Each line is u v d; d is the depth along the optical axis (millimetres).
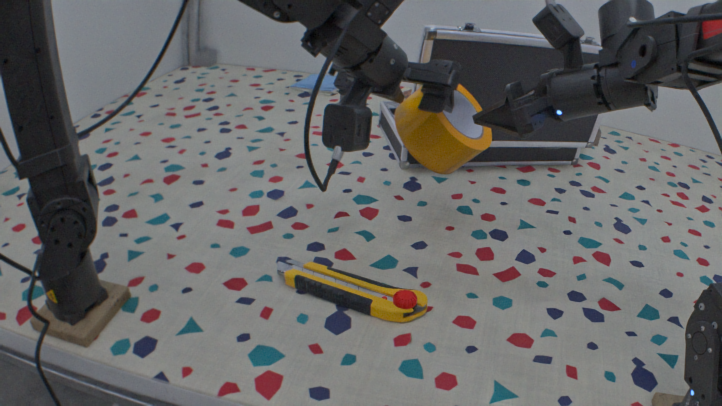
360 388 463
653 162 1072
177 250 541
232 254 561
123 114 784
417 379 489
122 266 496
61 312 389
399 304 528
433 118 597
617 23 519
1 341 385
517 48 718
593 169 969
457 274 629
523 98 542
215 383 421
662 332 630
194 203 620
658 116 1173
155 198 608
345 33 418
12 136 573
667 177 1024
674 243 813
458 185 806
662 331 632
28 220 504
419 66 535
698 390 438
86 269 396
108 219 550
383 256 624
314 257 593
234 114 859
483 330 563
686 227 868
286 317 507
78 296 394
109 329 426
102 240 518
